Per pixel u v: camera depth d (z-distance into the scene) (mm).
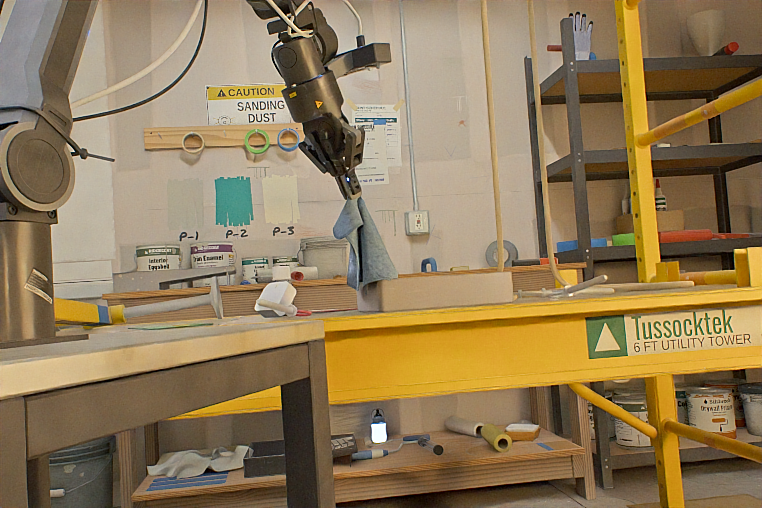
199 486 2411
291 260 2928
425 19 3215
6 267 482
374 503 2723
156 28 3050
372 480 2500
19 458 309
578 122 2789
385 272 956
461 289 992
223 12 3092
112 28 3025
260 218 3057
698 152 2852
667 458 1588
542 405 3034
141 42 3038
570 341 881
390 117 3162
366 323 814
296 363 556
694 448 2770
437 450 2571
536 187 3199
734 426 2854
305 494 575
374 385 845
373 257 967
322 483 578
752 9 3436
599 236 3260
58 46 542
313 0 3150
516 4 3278
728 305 912
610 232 3269
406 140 3167
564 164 2885
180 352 419
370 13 3182
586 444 2603
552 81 2957
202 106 3053
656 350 895
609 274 3255
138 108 3018
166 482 2500
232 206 3042
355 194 994
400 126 3167
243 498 2437
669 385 1599
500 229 1436
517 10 3277
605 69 2821
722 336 908
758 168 3387
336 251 2853
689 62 2872
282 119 3095
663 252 2805
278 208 3068
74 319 1039
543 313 844
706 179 3348
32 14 544
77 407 344
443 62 3213
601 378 848
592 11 3326
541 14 3291
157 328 892
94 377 354
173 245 2830
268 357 517
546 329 878
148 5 3052
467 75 3224
